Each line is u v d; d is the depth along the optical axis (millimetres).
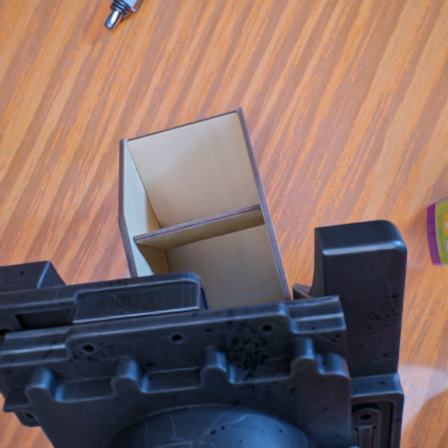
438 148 290
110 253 302
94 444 142
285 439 132
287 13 303
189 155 269
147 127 306
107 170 306
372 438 176
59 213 306
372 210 291
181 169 273
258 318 122
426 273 285
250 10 306
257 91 301
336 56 299
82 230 304
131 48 310
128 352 128
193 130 262
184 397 130
